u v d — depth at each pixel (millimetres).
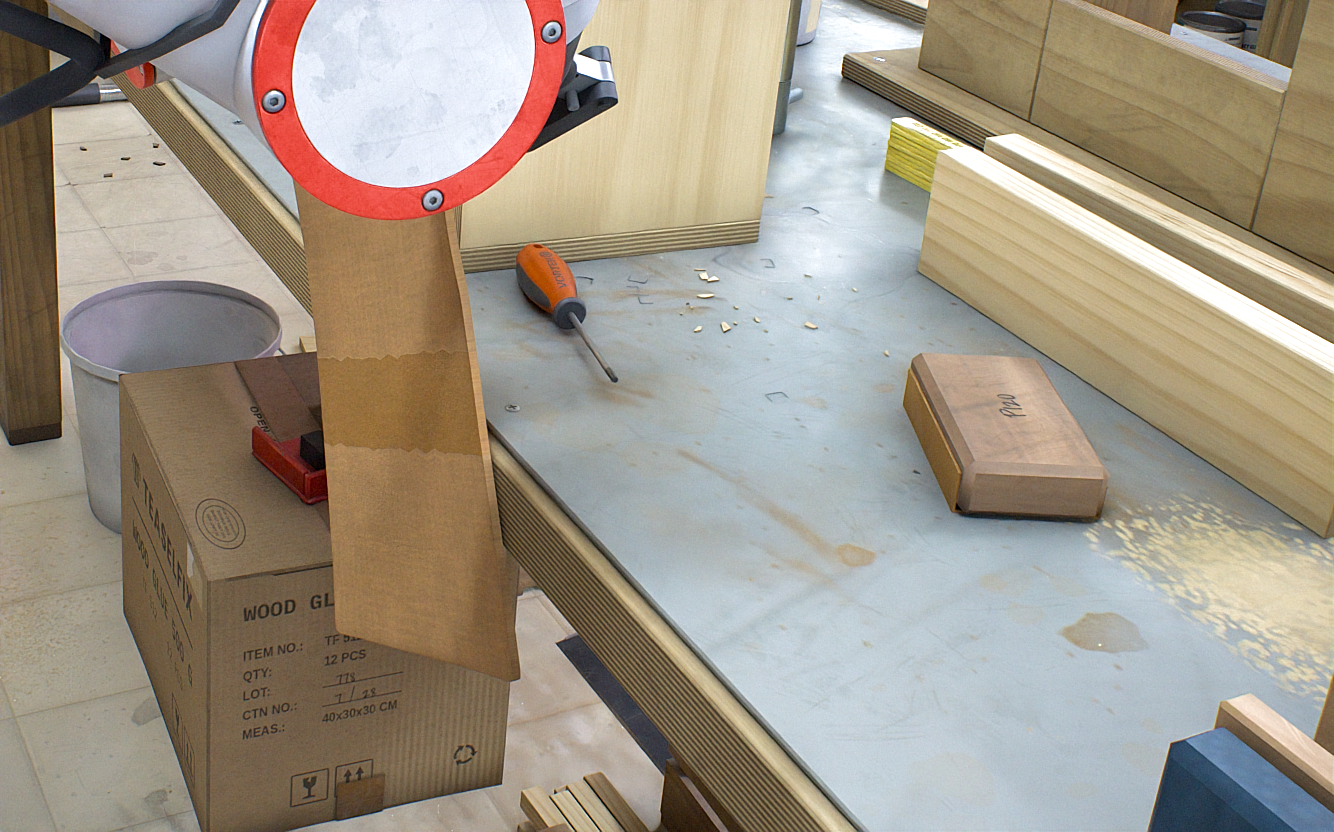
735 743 667
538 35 442
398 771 1760
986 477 793
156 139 3394
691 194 1041
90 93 3517
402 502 926
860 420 880
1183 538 800
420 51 430
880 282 1034
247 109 430
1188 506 827
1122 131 1181
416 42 429
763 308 990
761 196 1061
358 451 973
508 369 902
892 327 980
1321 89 1039
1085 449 811
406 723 1739
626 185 1021
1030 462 796
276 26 412
